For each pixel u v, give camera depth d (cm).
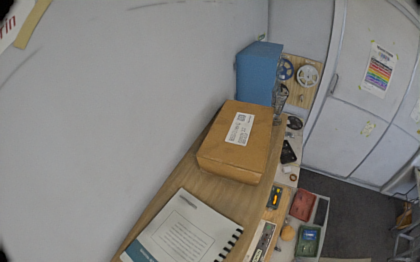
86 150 13.8
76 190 12.7
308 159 157.1
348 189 133.6
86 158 13.9
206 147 29.6
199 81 33.1
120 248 20.3
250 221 24.3
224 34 36.2
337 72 82.6
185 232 22.7
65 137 10.8
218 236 22.0
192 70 29.4
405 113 53.1
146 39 16.9
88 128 13.5
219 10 29.7
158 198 28.7
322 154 141.2
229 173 28.8
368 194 118.4
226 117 35.5
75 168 12.5
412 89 36.6
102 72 13.2
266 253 46.9
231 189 29.2
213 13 28.1
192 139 38.1
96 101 13.7
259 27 66.6
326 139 126.9
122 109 17.7
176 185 30.7
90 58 11.0
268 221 56.7
